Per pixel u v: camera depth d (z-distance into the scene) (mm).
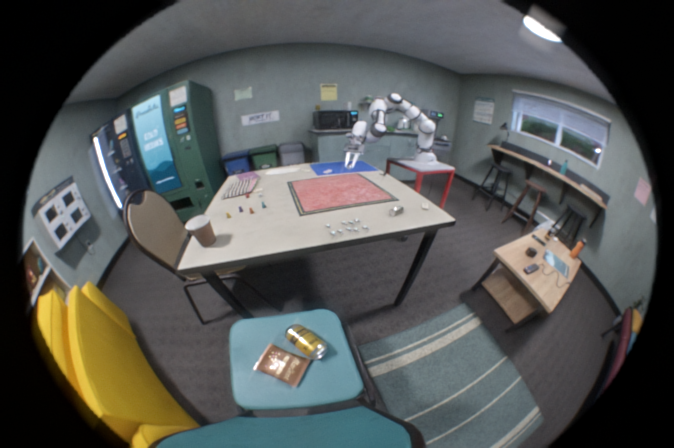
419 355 811
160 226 660
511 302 870
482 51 791
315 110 1988
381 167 2391
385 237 551
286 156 2167
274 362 407
